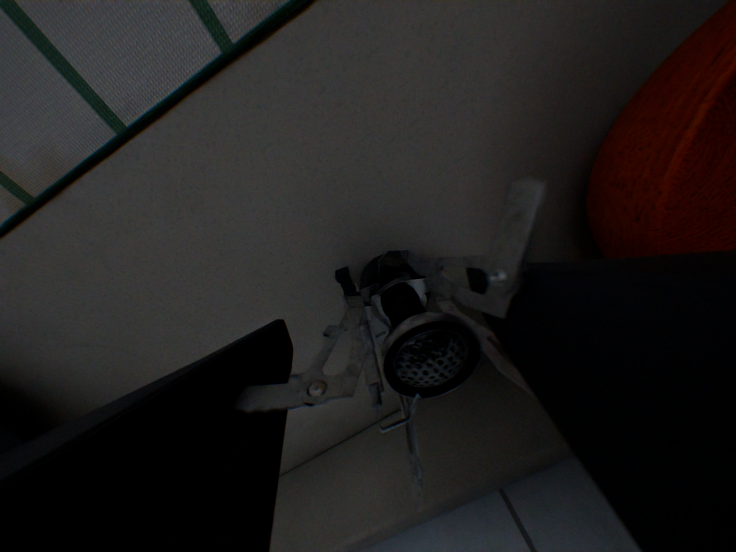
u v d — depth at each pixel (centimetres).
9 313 11.3
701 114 5.7
